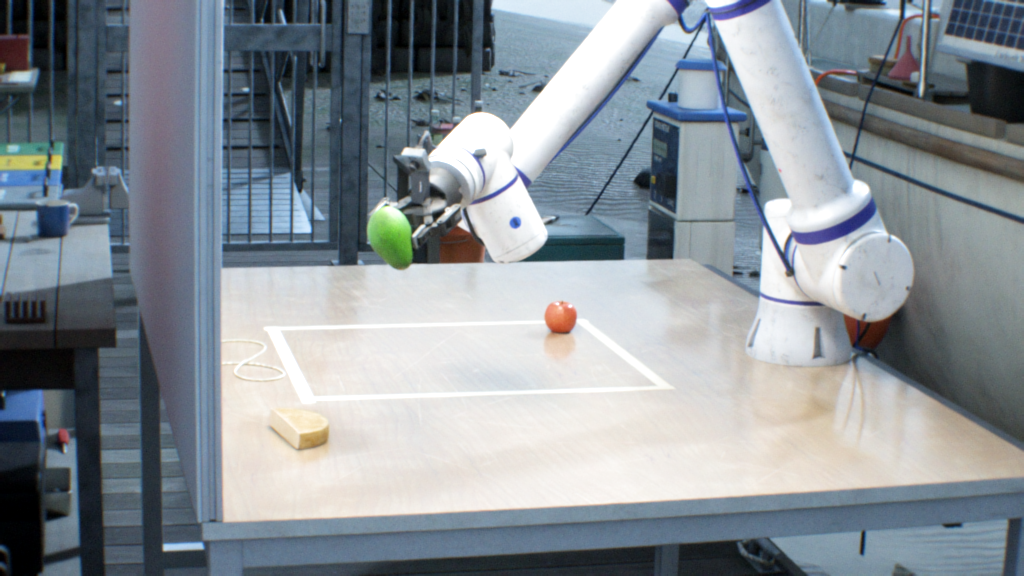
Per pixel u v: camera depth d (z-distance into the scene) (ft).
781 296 11.459
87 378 12.077
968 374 15.621
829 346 11.450
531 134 10.565
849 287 10.730
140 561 15.784
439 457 9.372
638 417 10.207
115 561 15.751
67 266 13.860
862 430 10.063
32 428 15.009
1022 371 14.363
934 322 16.050
